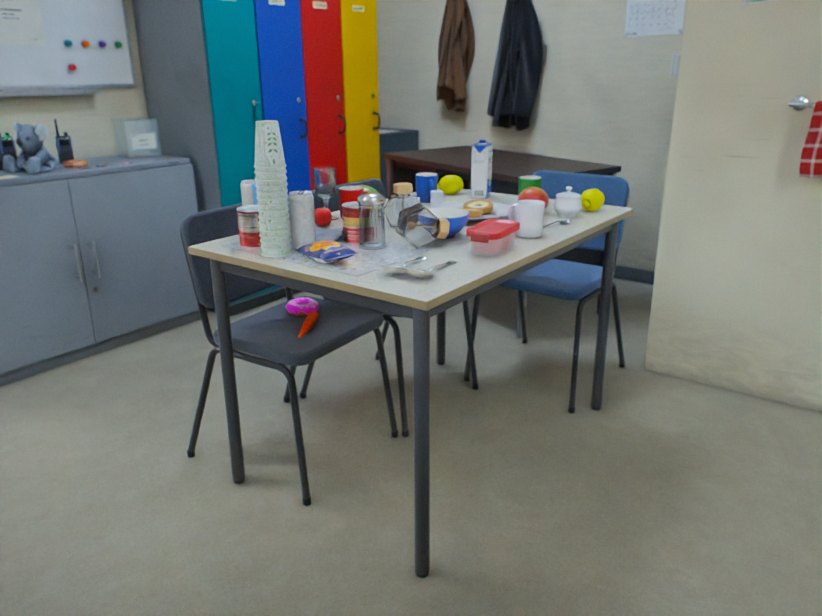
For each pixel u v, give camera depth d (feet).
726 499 6.750
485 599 5.506
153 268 10.588
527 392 8.929
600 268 8.890
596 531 6.290
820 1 7.372
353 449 7.637
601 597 5.526
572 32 12.868
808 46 7.532
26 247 9.055
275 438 7.876
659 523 6.400
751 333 8.650
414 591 5.591
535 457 7.461
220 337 6.512
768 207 8.163
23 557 6.044
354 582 5.692
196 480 7.101
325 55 12.165
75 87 10.507
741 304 8.628
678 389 8.995
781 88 7.775
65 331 9.681
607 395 8.840
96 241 9.787
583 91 13.032
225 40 10.483
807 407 8.500
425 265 5.609
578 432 7.960
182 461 7.442
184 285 11.093
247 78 10.930
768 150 8.008
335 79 12.468
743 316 8.652
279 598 5.534
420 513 5.521
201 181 11.165
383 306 5.203
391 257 5.826
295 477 7.131
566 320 11.416
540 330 10.996
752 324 8.615
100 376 9.491
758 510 6.589
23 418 8.393
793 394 8.554
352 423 8.188
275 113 11.510
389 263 5.651
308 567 5.865
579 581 5.692
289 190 12.081
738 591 5.596
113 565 5.925
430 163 11.603
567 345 10.406
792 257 8.154
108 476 7.192
